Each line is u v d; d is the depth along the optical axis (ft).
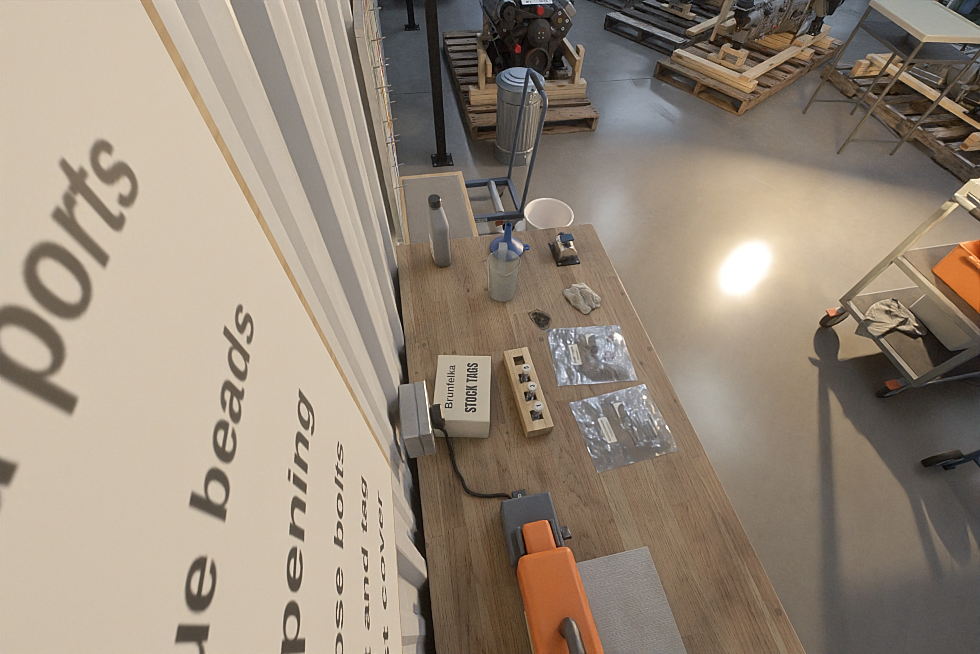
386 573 1.091
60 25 0.274
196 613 0.323
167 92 0.389
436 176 6.928
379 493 1.158
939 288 5.877
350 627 0.711
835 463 6.132
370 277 2.442
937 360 6.450
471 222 6.326
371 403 1.853
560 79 11.008
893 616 5.063
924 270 6.074
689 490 2.936
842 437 6.370
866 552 5.461
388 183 4.119
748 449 6.209
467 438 3.095
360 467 0.968
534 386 3.048
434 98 8.828
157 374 0.318
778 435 6.352
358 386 1.665
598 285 4.011
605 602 2.355
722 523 2.818
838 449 6.258
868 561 5.400
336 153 1.828
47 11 0.265
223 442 0.397
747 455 6.155
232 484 0.402
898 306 7.053
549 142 10.735
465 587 2.555
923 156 10.975
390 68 12.764
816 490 5.898
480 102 10.768
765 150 10.874
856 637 4.930
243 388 0.453
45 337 0.231
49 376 0.230
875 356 7.254
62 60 0.271
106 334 0.274
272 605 0.446
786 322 7.617
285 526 0.509
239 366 0.451
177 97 0.406
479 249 4.234
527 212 7.975
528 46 9.894
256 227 0.556
